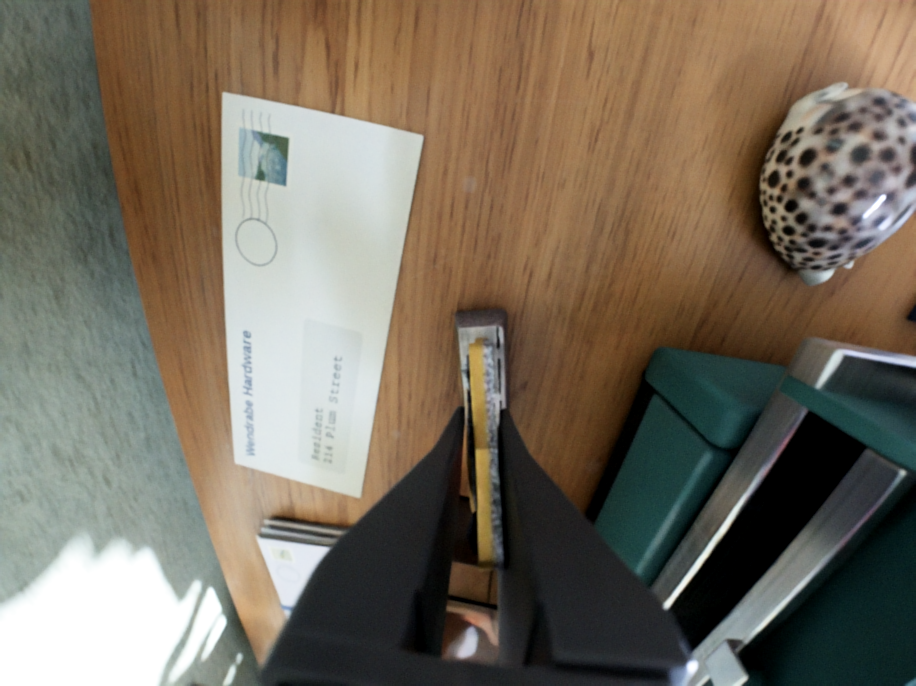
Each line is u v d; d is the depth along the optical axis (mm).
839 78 121
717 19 119
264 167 159
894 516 71
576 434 208
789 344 172
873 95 99
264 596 328
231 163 159
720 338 174
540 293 174
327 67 140
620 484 177
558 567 56
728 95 130
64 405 181
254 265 181
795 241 131
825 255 128
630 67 130
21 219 145
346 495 251
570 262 166
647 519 149
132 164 164
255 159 158
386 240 169
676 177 146
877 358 83
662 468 144
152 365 242
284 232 172
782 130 125
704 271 161
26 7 125
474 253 169
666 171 145
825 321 164
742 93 129
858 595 72
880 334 164
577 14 125
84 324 187
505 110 142
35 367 163
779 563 89
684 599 131
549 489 76
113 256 199
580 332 181
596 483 223
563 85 136
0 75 123
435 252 171
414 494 74
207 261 183
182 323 202
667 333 176
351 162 155
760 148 137
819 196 113
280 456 239
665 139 140
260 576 313
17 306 150
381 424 219
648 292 168
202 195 168
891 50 114
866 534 71
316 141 153
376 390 207
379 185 159
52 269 164
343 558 57
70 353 181
